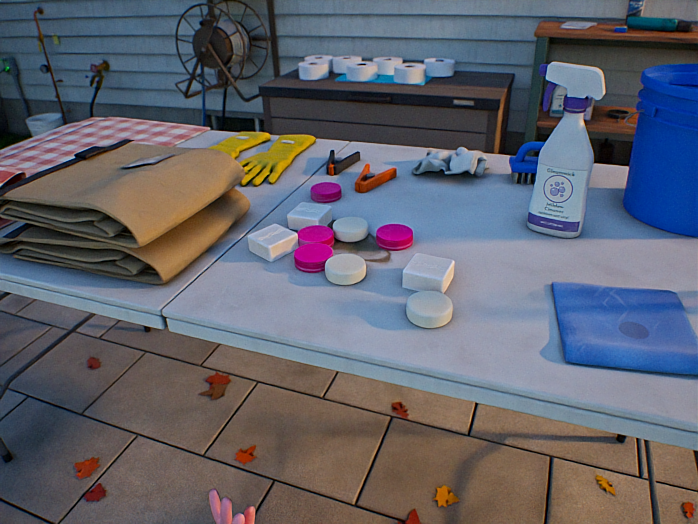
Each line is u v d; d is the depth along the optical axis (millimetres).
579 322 655
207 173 863
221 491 1317
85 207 741
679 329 636
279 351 681
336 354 647
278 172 1128
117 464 1396
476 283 755
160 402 1590
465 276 771
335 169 1124
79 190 806
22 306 2058
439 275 725
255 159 1199
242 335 693
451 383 607
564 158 800
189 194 812
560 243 846
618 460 1352
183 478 1353
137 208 744
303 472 1360
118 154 955
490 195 1016
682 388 563
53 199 768
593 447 1391
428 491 1299
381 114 2390
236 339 699
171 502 1293
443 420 1494
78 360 1768
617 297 700
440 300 684
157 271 759
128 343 1839
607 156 2508
